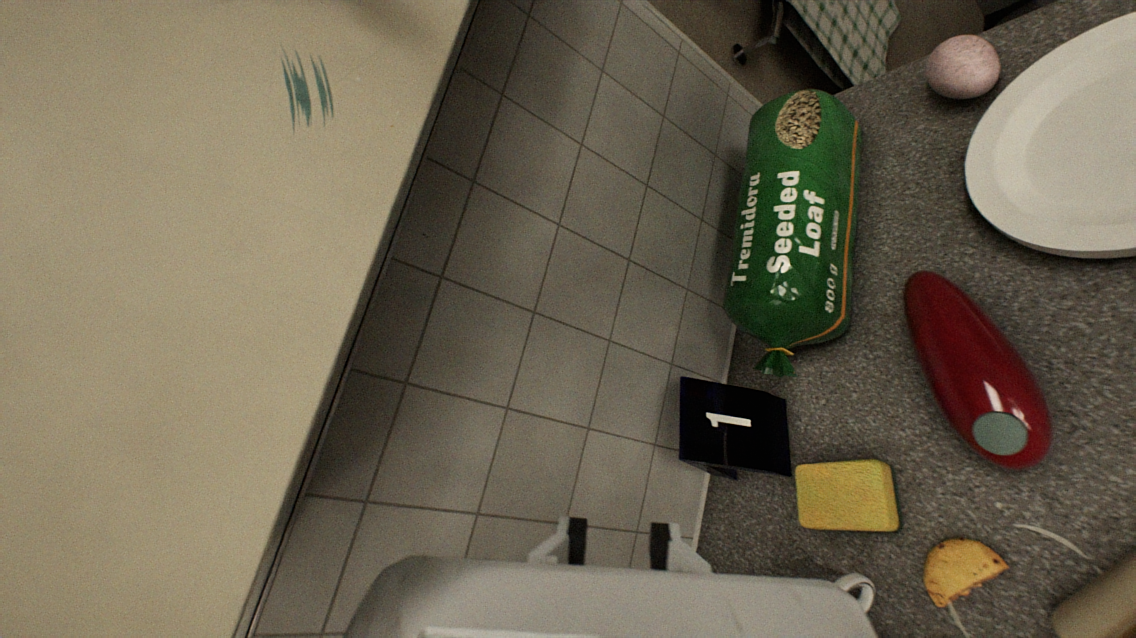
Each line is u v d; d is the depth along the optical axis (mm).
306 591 390
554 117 550
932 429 474
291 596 384
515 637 185
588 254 566
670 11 680
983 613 403
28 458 115
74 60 124
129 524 125
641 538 587
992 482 426
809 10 734
